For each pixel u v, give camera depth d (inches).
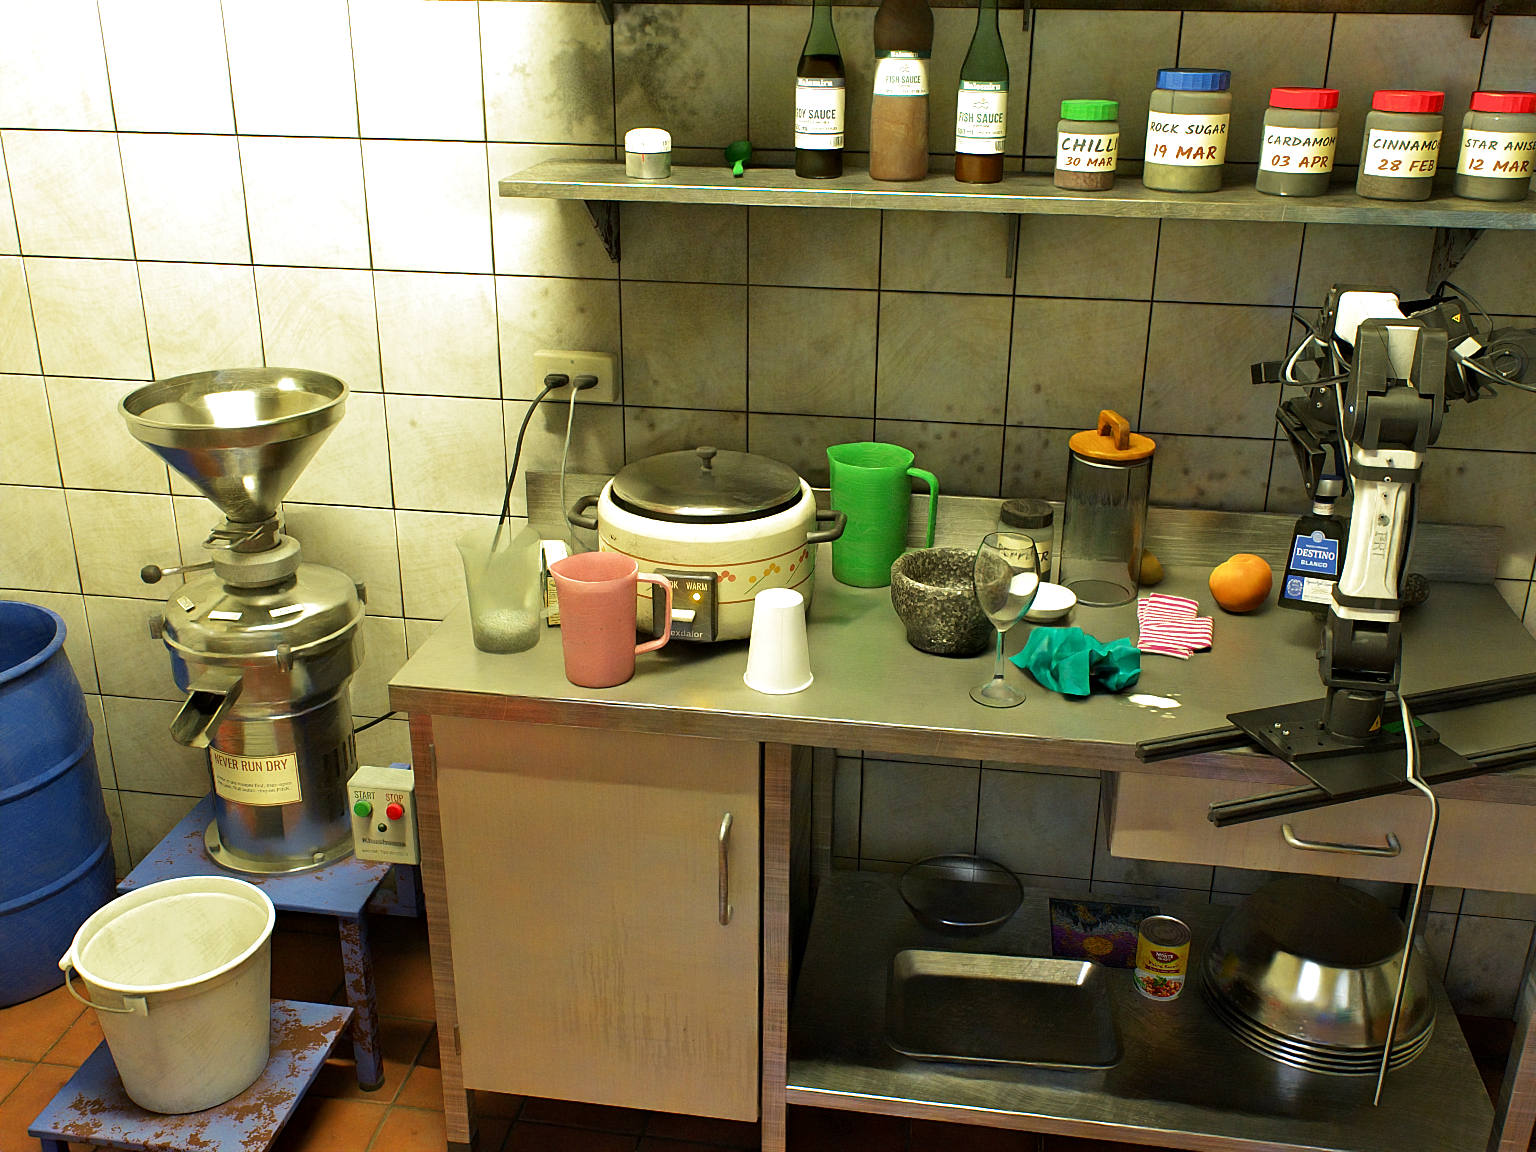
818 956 93.59
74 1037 97.87
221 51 89.50
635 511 78.97
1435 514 88.70
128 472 101.18
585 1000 81.77
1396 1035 84.16
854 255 88.26
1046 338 88.34
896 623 82.86
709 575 76.16
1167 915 97.92
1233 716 70.77
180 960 88.12
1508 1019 100.55
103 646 106.76
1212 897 100.60
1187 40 81.18
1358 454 65.15
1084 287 86.91
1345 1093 82.67
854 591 86.99
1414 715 70.17
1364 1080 83.64
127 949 85.83
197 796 110.46
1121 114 83.10
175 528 102.28
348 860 93.18
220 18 88.78
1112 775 73.89
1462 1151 78.71
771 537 77.17
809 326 90.25
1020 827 100.85
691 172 83.38
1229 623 83.24
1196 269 85.57
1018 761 71.68
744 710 73.16
